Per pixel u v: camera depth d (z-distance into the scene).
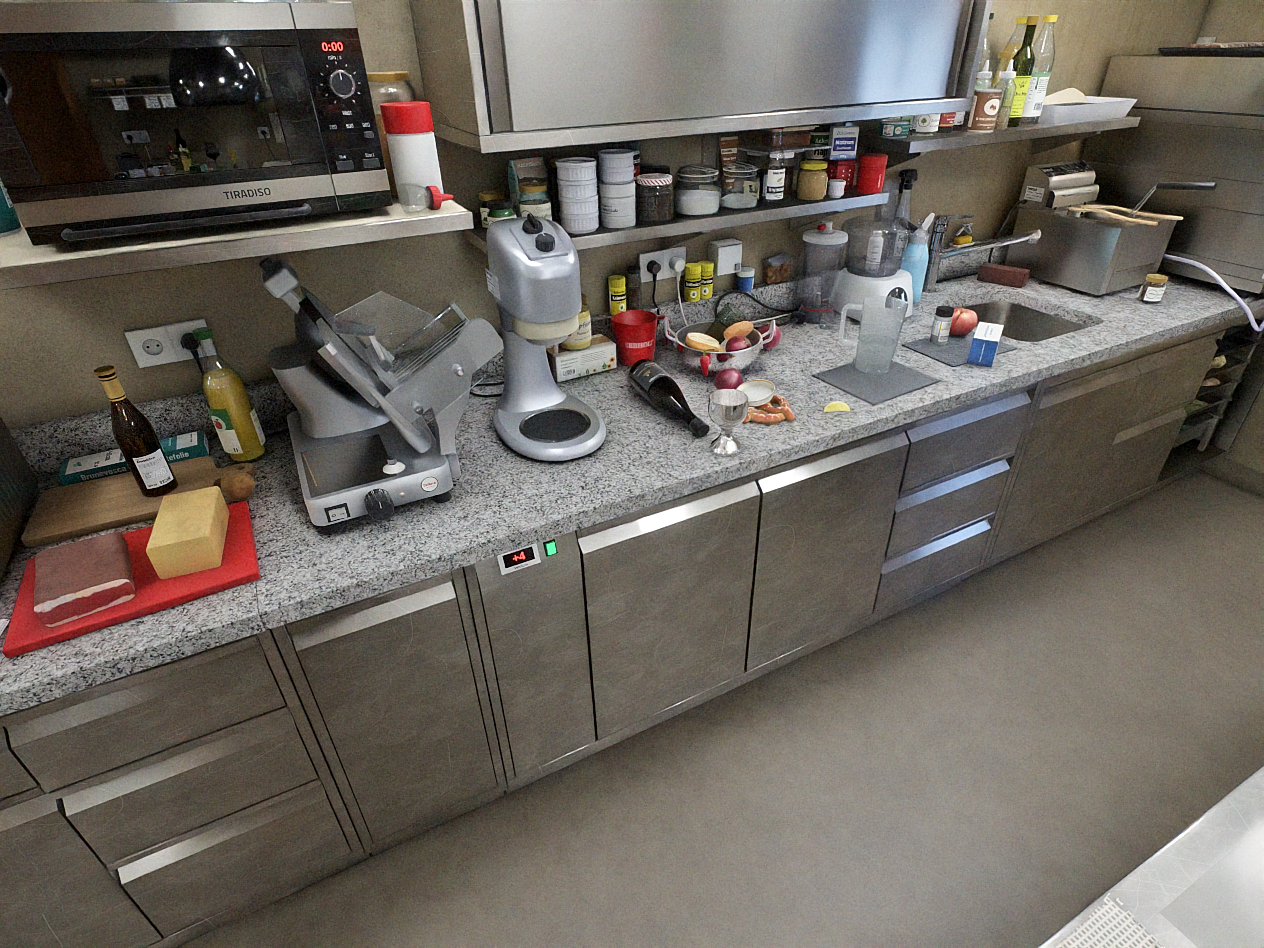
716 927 1.547
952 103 1.775
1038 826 1.729
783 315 2.284
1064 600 2.409
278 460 1.556
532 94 1.298
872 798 1.800
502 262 1.365
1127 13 2.463
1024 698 2.060
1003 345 2.029
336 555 1.263
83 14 0.923
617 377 1.901
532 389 1.660
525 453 1.521
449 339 1.404
